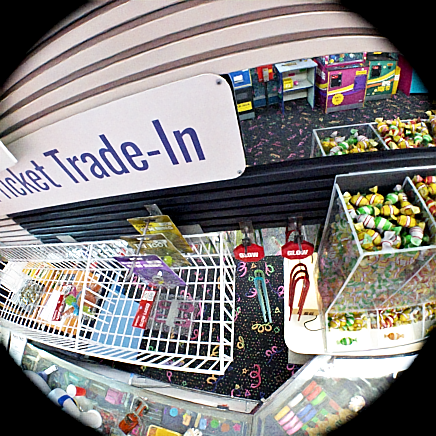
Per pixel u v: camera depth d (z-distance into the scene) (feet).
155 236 1.193
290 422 3.208
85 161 1.079
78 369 4.190
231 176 1.083
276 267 7.859
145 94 0.792
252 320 6.926
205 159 1.014
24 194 1.341
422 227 0.839
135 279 9.071
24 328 1.941
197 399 4.412
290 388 3.218
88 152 1.031
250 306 7.227
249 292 7.537
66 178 1.189
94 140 0.973
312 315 3.736
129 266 1.242
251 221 1.380
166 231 1.398
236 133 0.895
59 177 1.186
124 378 4.781
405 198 0.953
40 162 1.102
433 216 0.833
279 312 6.866
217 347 6.660
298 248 1.323
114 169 1.110
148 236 1.198
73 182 1.212
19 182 1.246
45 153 1.049
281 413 3.345
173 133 0.919
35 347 4.702
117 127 0.913
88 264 1.704
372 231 0.892
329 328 1.556
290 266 3.936
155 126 0.899
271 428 4.569
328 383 4.468
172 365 1.297
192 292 8.072
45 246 1.957
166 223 1.320
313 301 3.453
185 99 0.799
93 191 1.261
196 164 1.042
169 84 0.758
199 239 1.606
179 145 0.965
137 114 0.860
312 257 3.803
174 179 1.132
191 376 6.279
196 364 6.475
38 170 1.152
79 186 1.235
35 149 1.030
